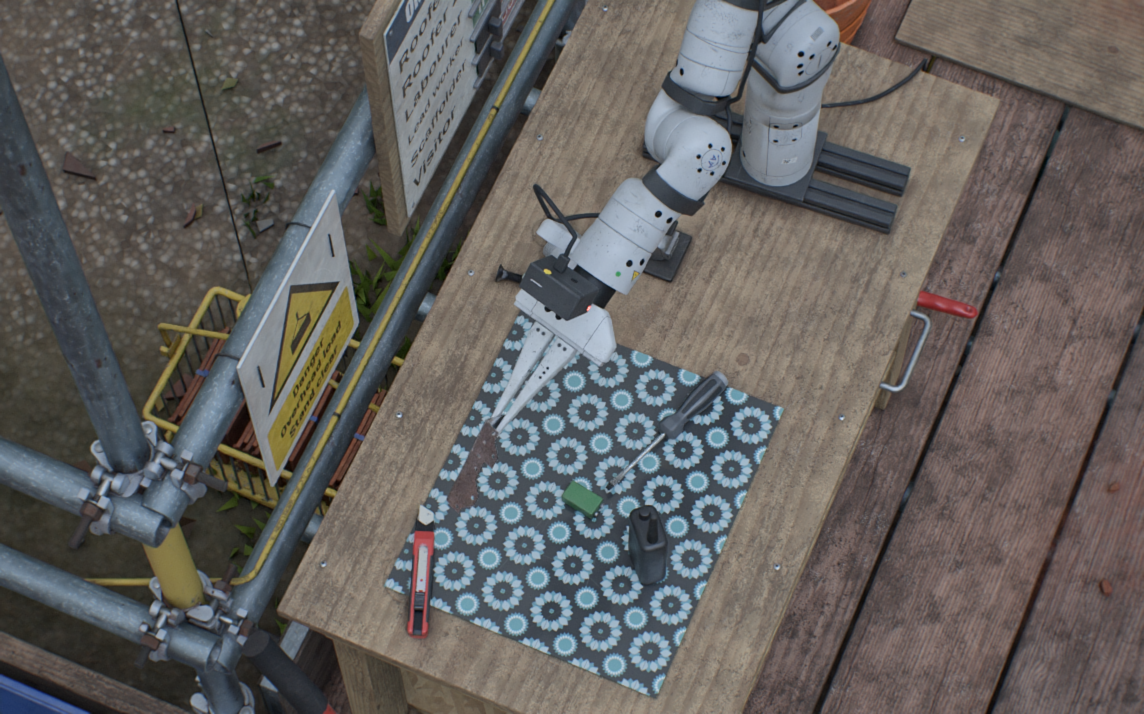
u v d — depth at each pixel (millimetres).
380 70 2986
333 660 4016
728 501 3275
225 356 3023
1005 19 4482
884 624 4052
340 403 3536
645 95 3518
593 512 3253
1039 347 4242
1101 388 4211
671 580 3233
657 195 2857
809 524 3263
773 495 3280
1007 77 4435
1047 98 4432
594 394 3337
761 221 3438
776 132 3297
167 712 3813
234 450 6580
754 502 3276
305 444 6716
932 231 3429
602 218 2886
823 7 4493
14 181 2370
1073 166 4378
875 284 3399
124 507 2951
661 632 3206
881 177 3428
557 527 3264
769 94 3227
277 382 3109
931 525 4118
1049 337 4249
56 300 2581
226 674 3626
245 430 6707
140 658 3309
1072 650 4032
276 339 3042
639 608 3219
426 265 3636
